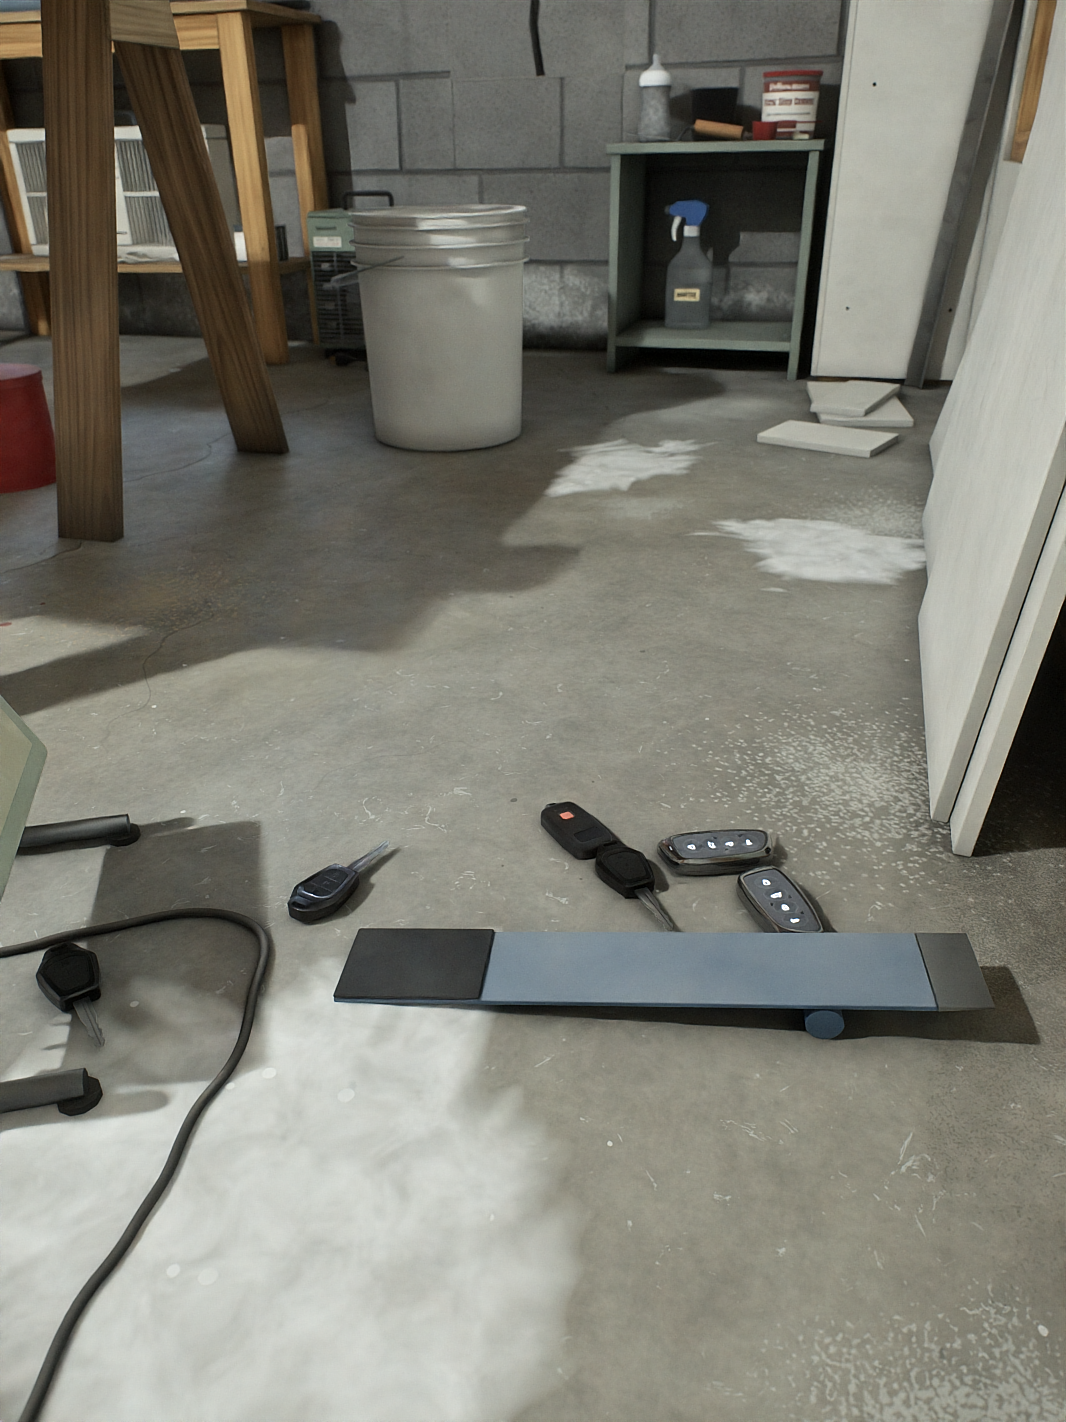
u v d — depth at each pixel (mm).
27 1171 544
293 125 2617
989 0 1928
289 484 1664
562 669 1058
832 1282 485
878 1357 455
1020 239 1117
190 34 2312
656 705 986
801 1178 533
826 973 626
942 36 1971
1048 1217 512
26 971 679
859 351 2251
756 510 1505
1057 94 1087
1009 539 748
